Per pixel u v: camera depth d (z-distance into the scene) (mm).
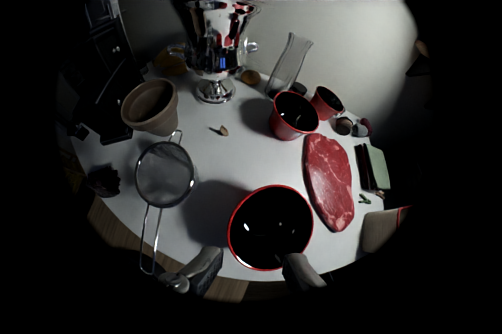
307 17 248
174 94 163
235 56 188
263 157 223
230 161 206
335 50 285
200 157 199
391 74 216
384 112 335
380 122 384
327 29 249
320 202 155
